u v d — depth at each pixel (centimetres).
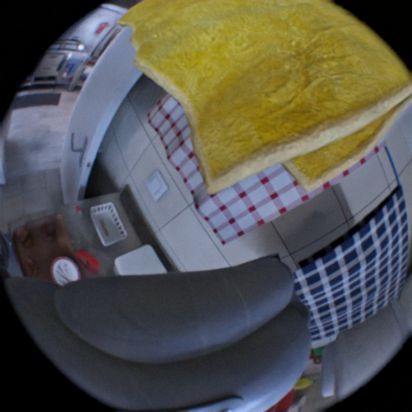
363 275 13.5
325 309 16.9
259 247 42.3
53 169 79.8
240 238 44.1
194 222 49.4
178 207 50.7
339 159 5.4
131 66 22.3
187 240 52.3
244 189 18.4
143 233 60.1
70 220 33.9
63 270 23.1
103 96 29.4
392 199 10.4
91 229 40.5
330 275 15.8
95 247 38.7
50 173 75.5
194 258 53.0
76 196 50.9
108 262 40.2
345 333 20.2
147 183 53.1
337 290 15.9
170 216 53.1
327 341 36.8
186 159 21.0
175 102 19.5
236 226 20.5
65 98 96.9
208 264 51.1
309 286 17.3
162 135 22.4
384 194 23.3
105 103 28.7
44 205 63.0
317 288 16.5
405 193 18.2
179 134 20.9
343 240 16.4
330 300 16.5
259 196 18.3
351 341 14.8
